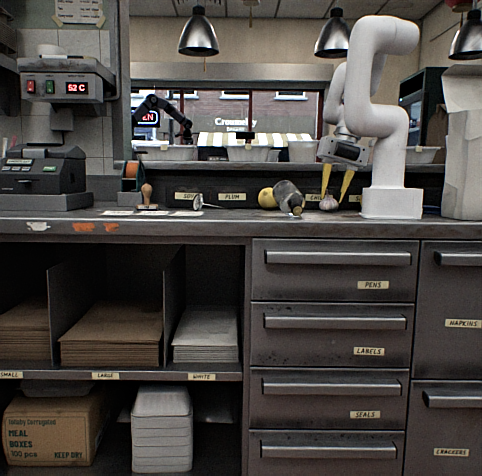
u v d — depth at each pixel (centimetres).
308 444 119.6
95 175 178.0
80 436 133.3
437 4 539.5
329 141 133.1
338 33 172.4
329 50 178.4
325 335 116.9
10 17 170.0
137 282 183.4
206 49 179.3
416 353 117.9
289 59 600.5
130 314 146.0
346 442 120.7
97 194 179.2
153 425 130.0
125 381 189.7
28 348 127.5
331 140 132.9
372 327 113.0
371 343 117.2
